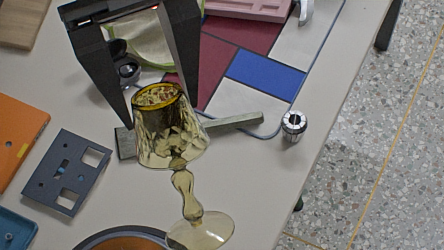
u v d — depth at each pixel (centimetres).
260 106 109.1
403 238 183.3
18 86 110.8
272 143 107.0
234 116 106.4
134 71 109.9
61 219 102.3
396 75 202.3
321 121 108.4
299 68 111.7
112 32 113.4
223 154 106.3
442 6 211.7
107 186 104.3
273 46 113.3
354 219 185.4
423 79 201.8
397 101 199.0
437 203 187.0
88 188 103.1
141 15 114.3
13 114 107.6
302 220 185.3
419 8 211.4
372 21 115.5
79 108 109.3
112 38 108.3
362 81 201.5
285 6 113.7
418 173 190.4
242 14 114.0
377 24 115.3
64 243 100.8
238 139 107.2
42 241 100.9
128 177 104.8
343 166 191.3
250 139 107.2
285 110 108.8
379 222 185.0
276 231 101.6
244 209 102.9
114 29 113.2
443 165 191.3
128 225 101.5
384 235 183.6
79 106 109.4
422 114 197.4
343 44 113.8
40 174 103.9
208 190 104.0
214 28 114.6
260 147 106.7
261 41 113.7
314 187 188.9
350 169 190.9
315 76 111.5
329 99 109.9
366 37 114.3
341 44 113.8
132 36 111.7
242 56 112.6
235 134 107.5
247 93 110.0
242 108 109.0
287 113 104.4
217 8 113.8
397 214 185.9
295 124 106.7
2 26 113.8
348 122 196.4
